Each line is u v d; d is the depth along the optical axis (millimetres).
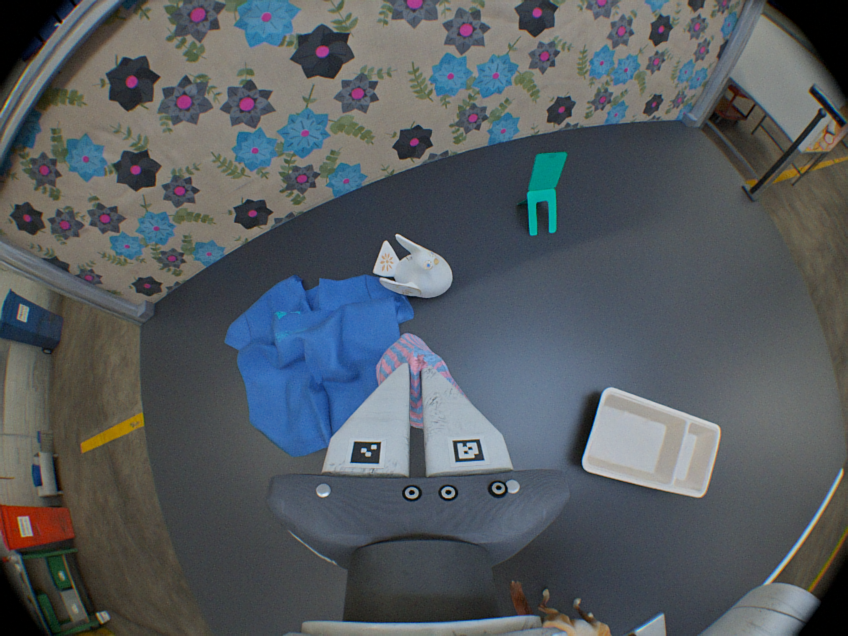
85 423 1570
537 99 474
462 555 75
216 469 455
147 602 1031
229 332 517
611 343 429
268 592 373
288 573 384
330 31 261
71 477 1440
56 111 114
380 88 382
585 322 446
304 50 275
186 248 512
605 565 324
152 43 149
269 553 398
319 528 86
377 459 123
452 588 64
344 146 473
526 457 402
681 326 415
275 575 384
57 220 243
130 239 400
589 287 461
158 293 577
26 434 1274
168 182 357
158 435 492
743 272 414
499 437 135
